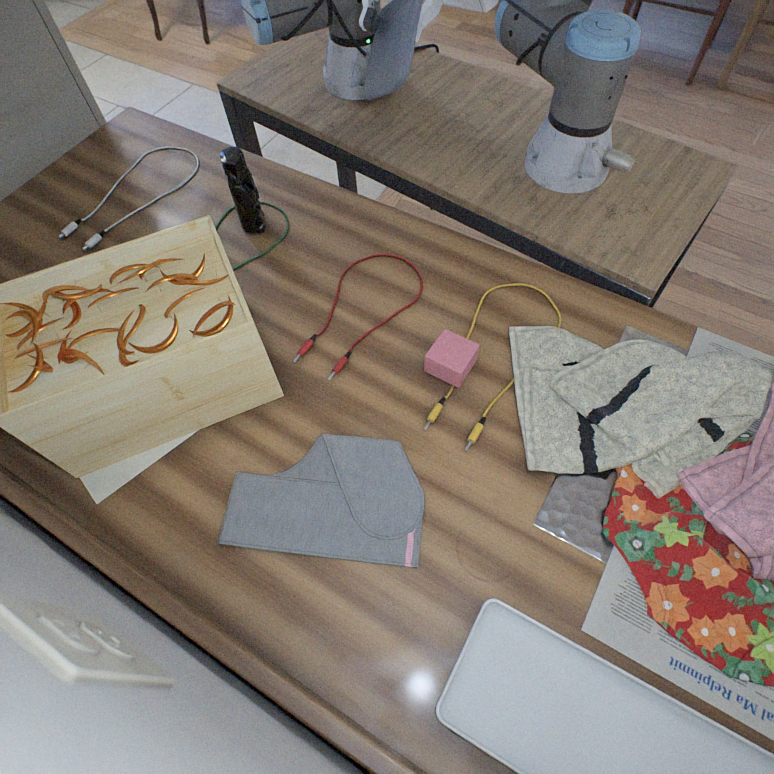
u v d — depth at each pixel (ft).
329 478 1.983
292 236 2.638
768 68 8.122
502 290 2.420
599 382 2.098
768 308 5.805
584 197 2.632
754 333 5.644
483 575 1.797
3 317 1.894
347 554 1.840
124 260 1.998
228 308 1.823
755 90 7.841
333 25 2.825
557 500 1.918
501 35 2.551
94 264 1.957
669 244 2.456
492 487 1.952
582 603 1.742
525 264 2.495
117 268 1.996
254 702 1.458
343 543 1.859
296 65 3.324
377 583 1.795
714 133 7.357
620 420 1.939
